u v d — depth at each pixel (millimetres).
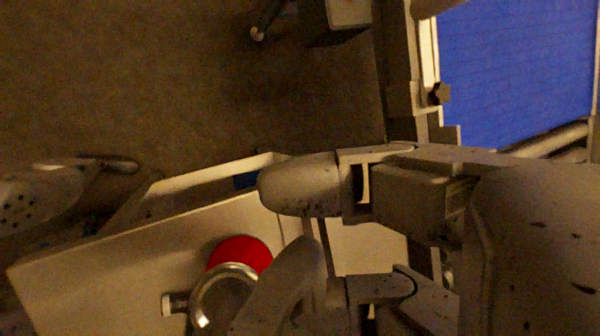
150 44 1028
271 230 392
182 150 1123
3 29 861
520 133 623
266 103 1249
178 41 1066
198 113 1131
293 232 397
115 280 316
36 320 290
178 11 1053
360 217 92
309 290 73
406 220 74
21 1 870
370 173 91
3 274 937
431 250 555
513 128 608
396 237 503
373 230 477
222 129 1180
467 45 510
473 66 525
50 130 938
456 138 446
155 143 1078
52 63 919
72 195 560
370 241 477
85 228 929
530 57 600
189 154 1136
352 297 100
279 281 70
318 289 77
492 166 60
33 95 909
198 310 238
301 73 1303
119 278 317
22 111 903
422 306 93
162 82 1061
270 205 95
